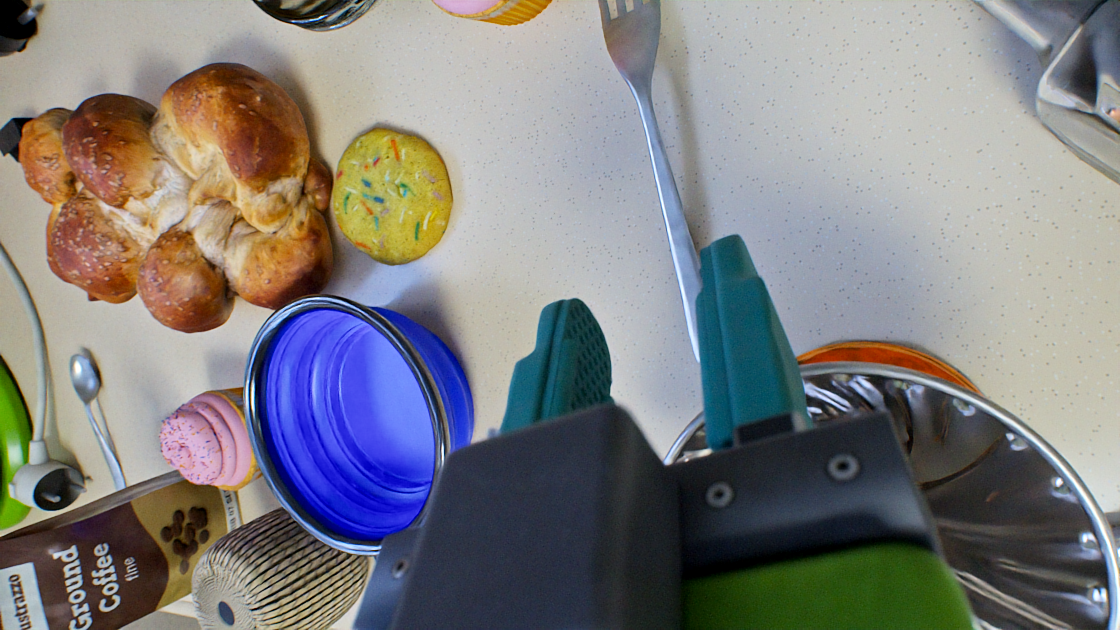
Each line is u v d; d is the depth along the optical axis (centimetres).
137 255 34.8
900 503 8.0
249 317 39.5
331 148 34.1
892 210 22.9
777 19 23.5
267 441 33.8
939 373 22.8
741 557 8.6
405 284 33.5
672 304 27.2
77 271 34.7
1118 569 14.5
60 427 52.3
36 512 57.0
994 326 22.2
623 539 7.2
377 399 35.5
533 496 8.1
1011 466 16.3
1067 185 20.6
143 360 45.4
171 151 32.6
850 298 24.1
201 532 40.5
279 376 34.0
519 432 9.3
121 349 46.3
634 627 6.7
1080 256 20.8
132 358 45.9
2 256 50.5
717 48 24.6
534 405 15.0
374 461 36.5
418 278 33.0
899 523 7.9
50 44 43.5
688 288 26.3
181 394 44.1
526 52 28.1
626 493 7.8
